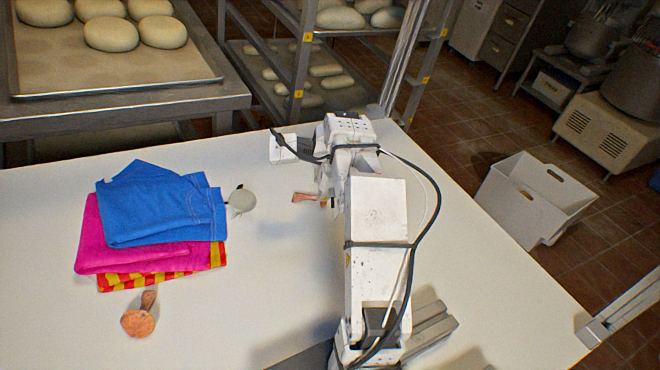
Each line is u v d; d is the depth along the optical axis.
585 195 1.998
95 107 0.767
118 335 0.451
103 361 0.428
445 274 0.614
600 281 1.945
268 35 3.251
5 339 0.425
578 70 2.898
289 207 0.651
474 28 3.390
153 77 0.878
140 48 0.957
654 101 2.312
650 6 2.788
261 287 0.533
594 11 3.179
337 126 0.449
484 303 0.588
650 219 2.424
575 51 2.861
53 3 0.930
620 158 2.458
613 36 2.721
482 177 2.389
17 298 0.458
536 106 3.296
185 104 0.848
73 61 0.859
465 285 0.606
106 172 0.626
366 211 0.348
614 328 0.558
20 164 1.111
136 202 0.566
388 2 1.142
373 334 0.317
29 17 0.912
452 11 1.086
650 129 2.428
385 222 0.349
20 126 0.714
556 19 3.127
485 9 3.260
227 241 0.576
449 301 0.578
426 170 0.803
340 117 0.475
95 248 0.496
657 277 0.500
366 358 0.319
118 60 0.899
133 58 0.918
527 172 2.205
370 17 1.126
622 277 1.997
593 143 2.574
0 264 0.483
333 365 0.379
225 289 0.520
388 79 0.862
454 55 3.768
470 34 3.438
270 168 0.711
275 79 1.349
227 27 3.204
